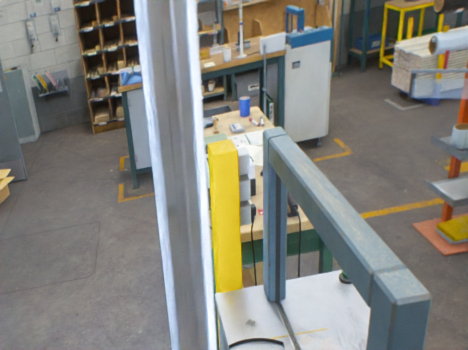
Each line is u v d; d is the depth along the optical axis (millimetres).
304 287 1721
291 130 4759
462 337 2490
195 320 401
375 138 4718
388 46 6554
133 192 4871
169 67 314
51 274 3881
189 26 298
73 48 6958
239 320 1649
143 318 3169
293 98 4626
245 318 1651
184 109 319
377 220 3537
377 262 849
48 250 4230
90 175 5516
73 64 7052
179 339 401
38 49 6962
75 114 7364
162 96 316
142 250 3891
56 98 7260
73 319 3321
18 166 5731
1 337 3325
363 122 5113
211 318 392
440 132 4524
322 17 6510
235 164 1634
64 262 3997
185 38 301
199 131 326
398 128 4798
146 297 3354
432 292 2805
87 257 3985
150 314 3188
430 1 5642
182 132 327
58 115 7369
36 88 7196
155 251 3836
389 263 840
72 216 4706
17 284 3864
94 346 3041
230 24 6803
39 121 7407
